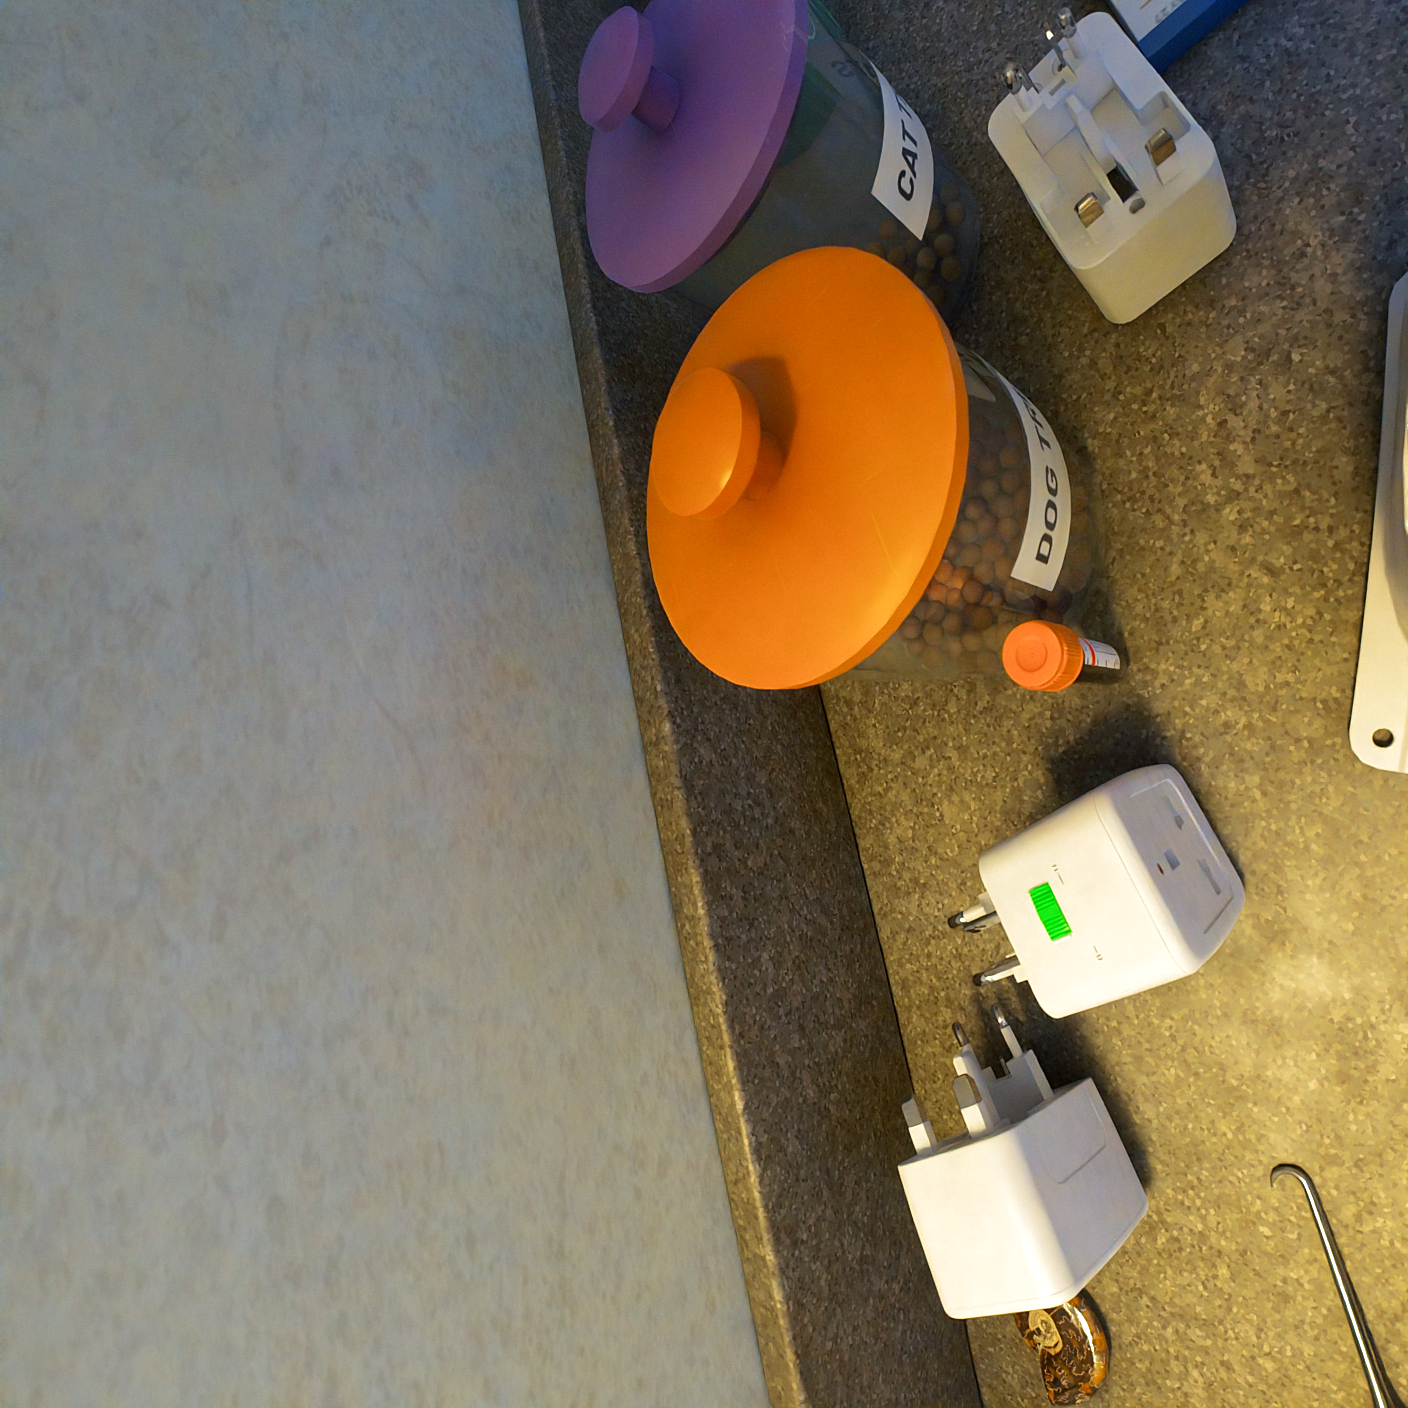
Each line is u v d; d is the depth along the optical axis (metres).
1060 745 0.237
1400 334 0.160
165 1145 0.132
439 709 0.209
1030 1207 0.171
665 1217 0.205
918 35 0.276
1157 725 0.213
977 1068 0.220
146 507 0.167
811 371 0.159
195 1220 0.131
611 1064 0.210
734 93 0.179
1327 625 0.178
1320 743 0.179
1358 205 0.169
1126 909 0.154
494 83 0.326
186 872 0.151
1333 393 0.176
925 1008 0.275
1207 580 0.202
